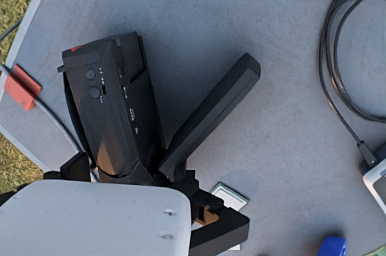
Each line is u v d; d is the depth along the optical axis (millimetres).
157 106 242
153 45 218
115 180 197
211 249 130
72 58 170
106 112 175
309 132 229
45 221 104
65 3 212
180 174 181
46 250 85
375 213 255
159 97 238
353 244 280
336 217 265
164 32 212
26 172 1174
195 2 198
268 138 238
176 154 192
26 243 87
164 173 202
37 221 103
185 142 187
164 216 120
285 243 292
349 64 197
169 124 248
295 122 227
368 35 183
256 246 301
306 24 190
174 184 171
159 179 206
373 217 258
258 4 191
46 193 132
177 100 236
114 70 169
